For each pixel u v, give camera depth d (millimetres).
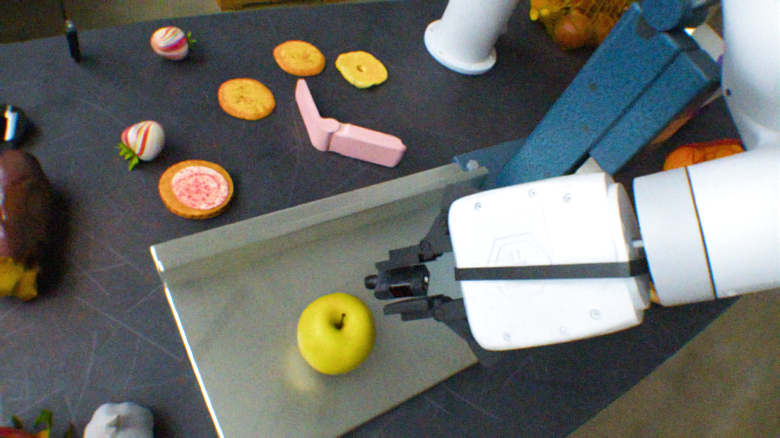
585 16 888
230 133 594
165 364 437
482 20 728
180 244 488
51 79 558
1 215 404
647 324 628
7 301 419
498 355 326
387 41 780
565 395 539
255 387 438
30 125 518
